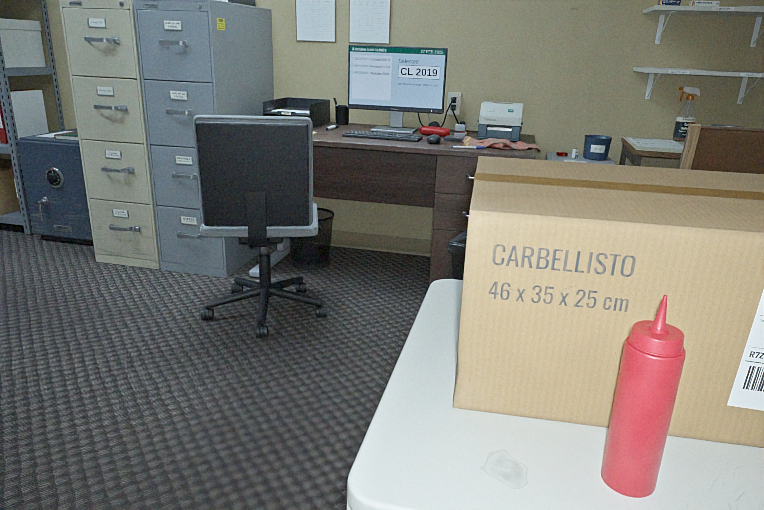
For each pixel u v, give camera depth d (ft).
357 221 11.450
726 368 2.086
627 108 9.718
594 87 9.727
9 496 5.071
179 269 10.084
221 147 6.984
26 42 11.309
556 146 10.165
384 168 10.426
